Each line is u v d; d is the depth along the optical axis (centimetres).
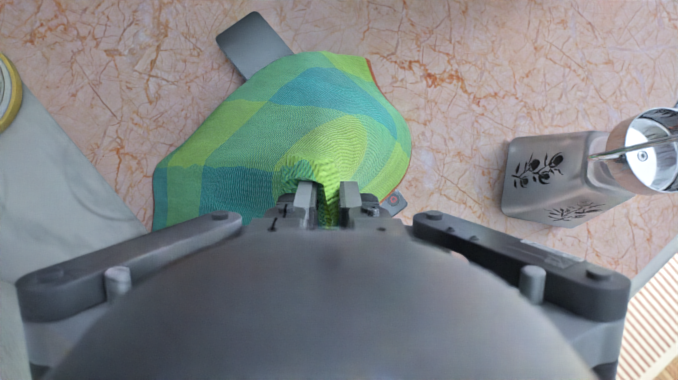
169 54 34.8
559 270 10.9
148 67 34.6
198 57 34.9
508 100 36.4
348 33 36.0
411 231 14.7
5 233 32.6
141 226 33.4
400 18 36.5
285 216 14.3
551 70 37.0
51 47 34.2
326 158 18.5
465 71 36.4
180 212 27.9
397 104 35.7
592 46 37.5
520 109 36.4
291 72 29.5
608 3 38.0
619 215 36.1
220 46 33.8
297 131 22.4
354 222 12.3
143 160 33.8
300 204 15.9
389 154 28.7
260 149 22.5
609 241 35.8
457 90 36.2
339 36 36.0
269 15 35.7
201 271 5.1
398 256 5.2
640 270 35.7
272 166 20.8
